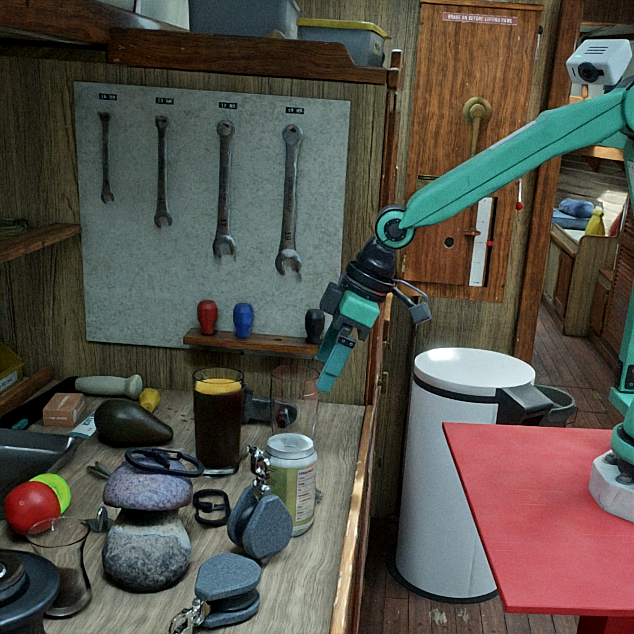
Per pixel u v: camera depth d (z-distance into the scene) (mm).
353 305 1030
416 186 2300
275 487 947
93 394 1356
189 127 1261
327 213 1293
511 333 2563
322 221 1298
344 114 1241
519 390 2151
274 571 904
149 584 840
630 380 1334
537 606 905
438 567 2339
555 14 2245
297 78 1236
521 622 2301
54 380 1422
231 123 1236
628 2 3740
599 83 1413
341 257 1326
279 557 932
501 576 956
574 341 5169
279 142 1261
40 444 1144
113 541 849
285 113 1245
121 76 1251
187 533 968
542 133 973
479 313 2547
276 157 1269
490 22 2144
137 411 1168
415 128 2247
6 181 1317
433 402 2205
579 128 966
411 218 1013
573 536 1058
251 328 1367
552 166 2350
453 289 2395
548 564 988
